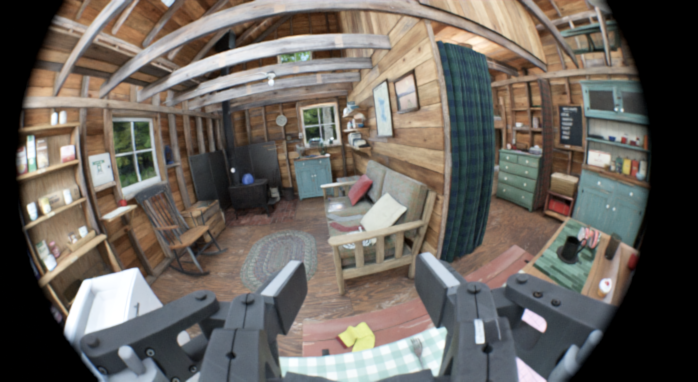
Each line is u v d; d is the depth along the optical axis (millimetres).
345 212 2011
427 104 1171
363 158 3304
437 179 1190
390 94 1759
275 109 3861
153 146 1681
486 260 1215
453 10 872
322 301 1227
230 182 3874
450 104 1057
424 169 1357
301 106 3780
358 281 1423
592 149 578
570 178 950
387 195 1625
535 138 1745
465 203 1229
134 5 505
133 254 1029
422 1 846
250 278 1497
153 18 935
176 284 1200
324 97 3938
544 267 306
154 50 701
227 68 2642
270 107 3839
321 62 2008
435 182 1219
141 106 1293
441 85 1007
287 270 75
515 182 1899
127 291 343
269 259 1831
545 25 392
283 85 2566
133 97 1180
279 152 4042
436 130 1127
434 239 1254
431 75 1037
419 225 1218
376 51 1848
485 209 1271
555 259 293
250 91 2518
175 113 2028
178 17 1284
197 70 1305
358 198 2138
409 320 598
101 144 787
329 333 596
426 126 1241
